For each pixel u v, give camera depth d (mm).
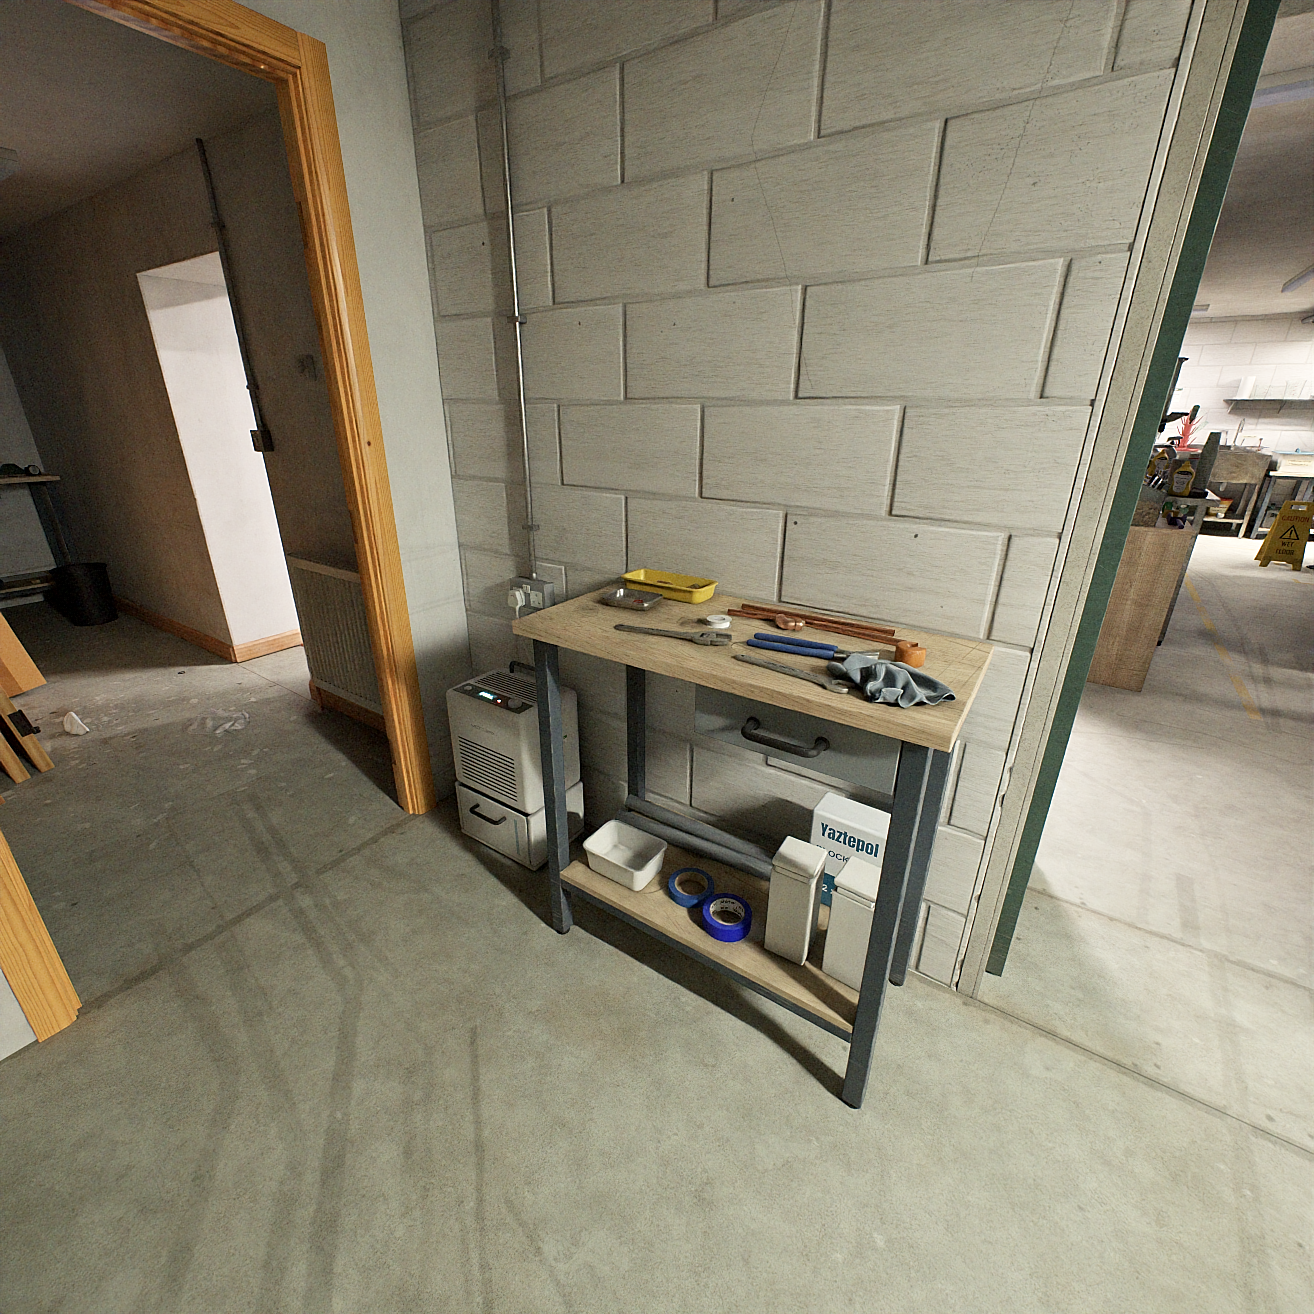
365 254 1637
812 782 1583
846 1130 1233
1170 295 1023
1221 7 842
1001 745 1293
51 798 2255
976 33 987
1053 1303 996
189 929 1696
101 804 2222
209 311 3014
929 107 1047
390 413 1787
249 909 1764
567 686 1988
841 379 1253
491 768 1854
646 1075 1332
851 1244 1065
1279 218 3335
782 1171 1166
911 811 998
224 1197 1123
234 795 2278
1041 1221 1096
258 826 2111
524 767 1765
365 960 1604
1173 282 1016
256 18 1331
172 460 3138
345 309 1609
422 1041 1401
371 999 1499
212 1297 998
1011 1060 1367
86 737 2667
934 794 1333
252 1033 1416
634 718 1767
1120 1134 1228
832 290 1213
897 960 1513
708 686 1114
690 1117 1254
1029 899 1815
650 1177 1156
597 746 1994
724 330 1357
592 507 1712
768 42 1149
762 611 1415
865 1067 1215
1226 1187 1146
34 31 1557
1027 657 1216
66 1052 1373
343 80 1509
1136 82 906
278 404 2438
